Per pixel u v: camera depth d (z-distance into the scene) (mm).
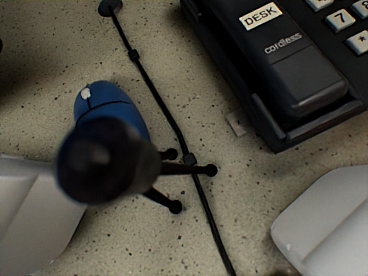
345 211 93
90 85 190
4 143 209
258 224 155
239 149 174
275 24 141
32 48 245
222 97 191
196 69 204
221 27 179
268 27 141
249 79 160
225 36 175
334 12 167
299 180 160
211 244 155
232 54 169
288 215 137
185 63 208
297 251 95
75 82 220
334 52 157
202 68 203
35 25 256
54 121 209
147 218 167
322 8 170
